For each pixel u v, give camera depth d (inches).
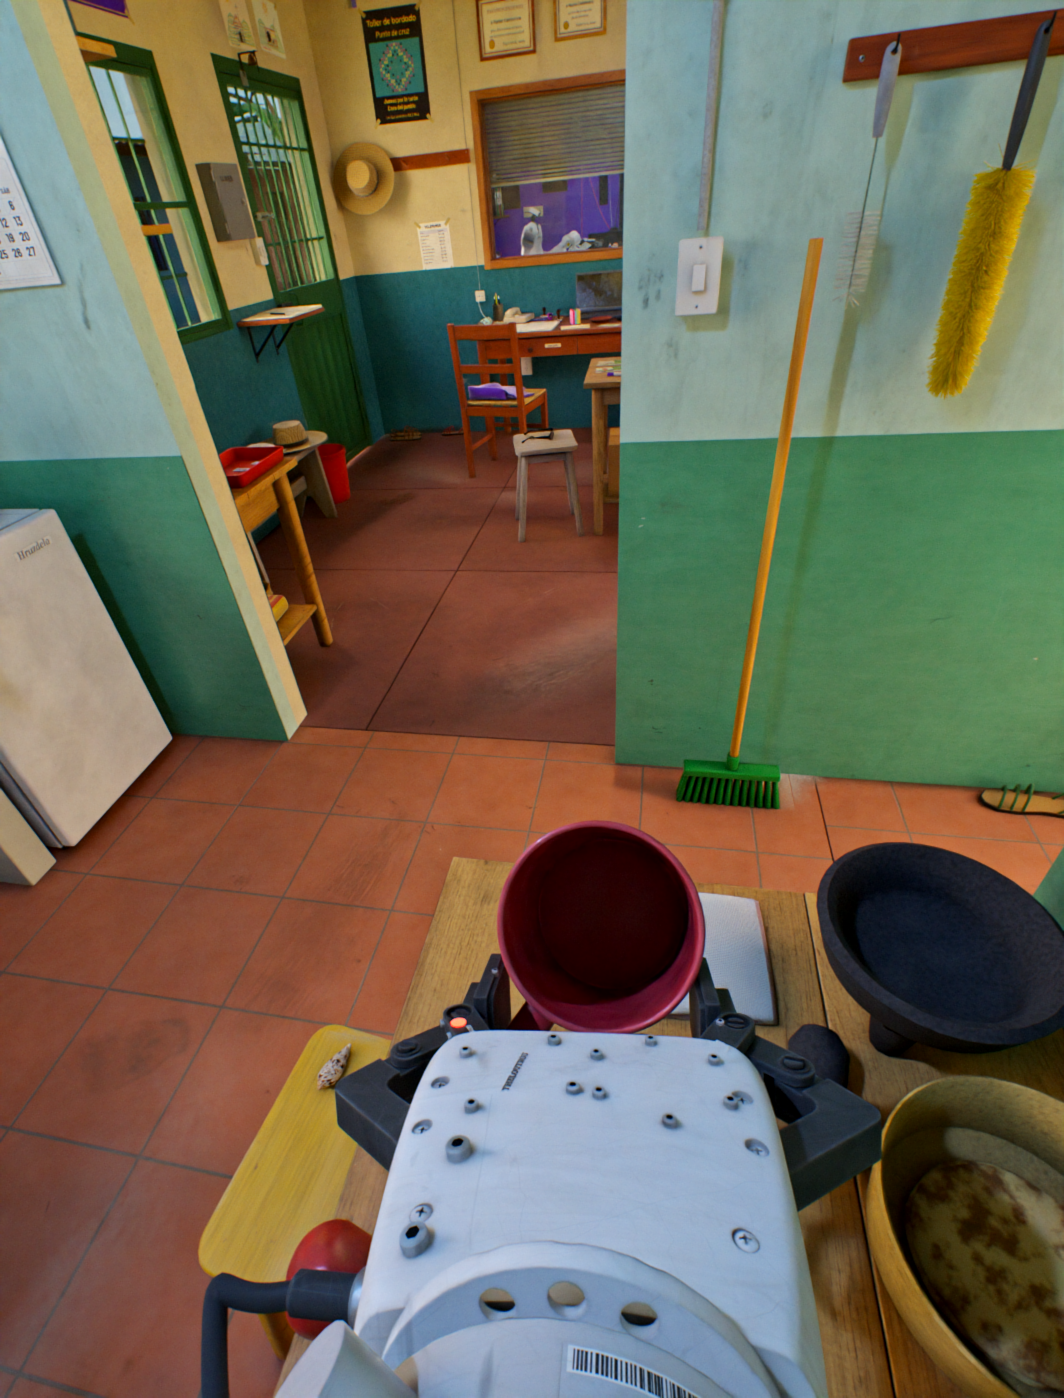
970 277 43.68
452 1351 4.04
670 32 41.65
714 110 43.05
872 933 25.05
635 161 45.76
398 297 185.71
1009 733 67.20
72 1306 43.01
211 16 123.37
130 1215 46.78
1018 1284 18.18
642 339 52.22
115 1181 48.56
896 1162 21.01
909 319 48.20
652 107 43.92
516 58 151.29
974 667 63.58
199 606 77.38
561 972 13.09
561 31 147.00
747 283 48.73
